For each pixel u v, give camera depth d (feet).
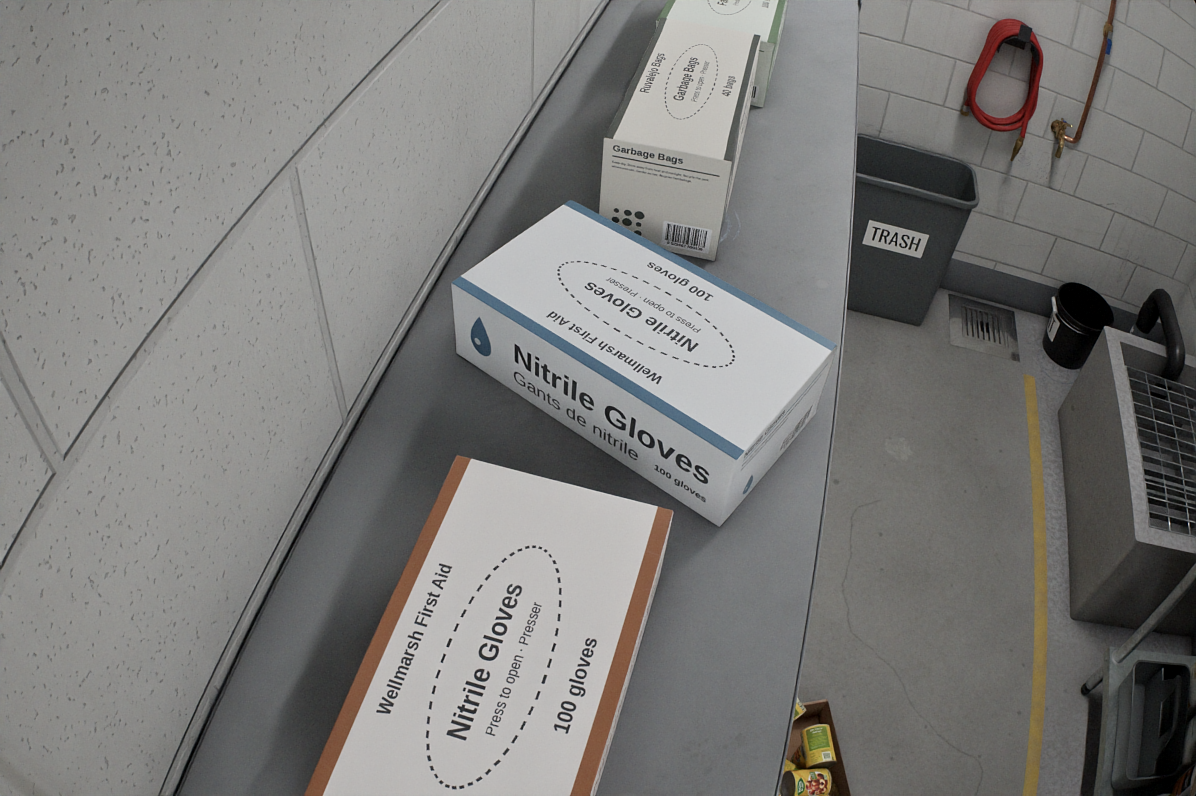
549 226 2.037
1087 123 8.894
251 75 1.211
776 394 1.731
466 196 2.343
